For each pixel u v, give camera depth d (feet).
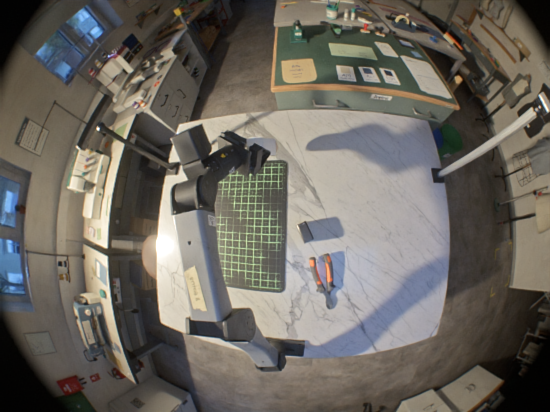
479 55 2.419
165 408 1.851
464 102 4.670
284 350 1.380
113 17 2.041
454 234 3.749
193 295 0.702
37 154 1.222
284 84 2.147
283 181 1.939
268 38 6.872
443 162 4.328
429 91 1.842
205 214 0.823
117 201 4.390
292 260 1.739
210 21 7.373
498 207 3.340
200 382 3.548
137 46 3.034
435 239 1.530
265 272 1.736
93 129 0.907
